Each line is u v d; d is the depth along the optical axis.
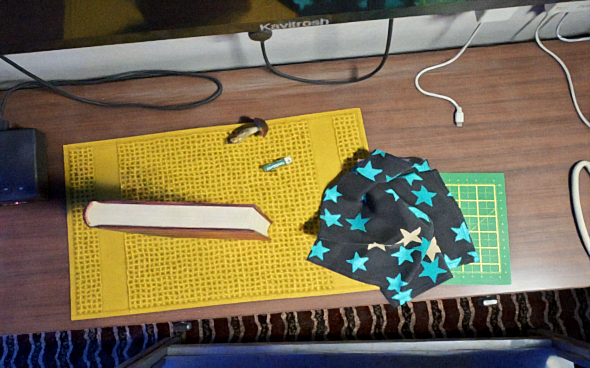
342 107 0.720
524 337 1.029
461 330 1.146
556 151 0.696
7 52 0.468
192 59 0.743
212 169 0.706
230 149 0.710
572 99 0.710
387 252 0.662
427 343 1.012
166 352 1.021
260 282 0.672
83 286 0.680
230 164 0.706
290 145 0.708
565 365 0.984
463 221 0.675
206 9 0.420
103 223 0.455
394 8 0.446
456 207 0.678
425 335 1.146
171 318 0.670
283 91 0.728
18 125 0.733
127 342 1.168
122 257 0.686
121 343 1.168
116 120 0.729
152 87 0.737
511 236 0.675
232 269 0.677
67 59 0.706
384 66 0.730
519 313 1.148
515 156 0.696
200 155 0.710
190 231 0.459
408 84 0.723
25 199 0.676
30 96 0.741
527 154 0.696
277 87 0.729
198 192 0.700
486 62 0.725
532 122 0.705
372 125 0.713
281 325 1.162
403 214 0.643
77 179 0.710
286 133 0.712
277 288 0.670
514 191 0.687
